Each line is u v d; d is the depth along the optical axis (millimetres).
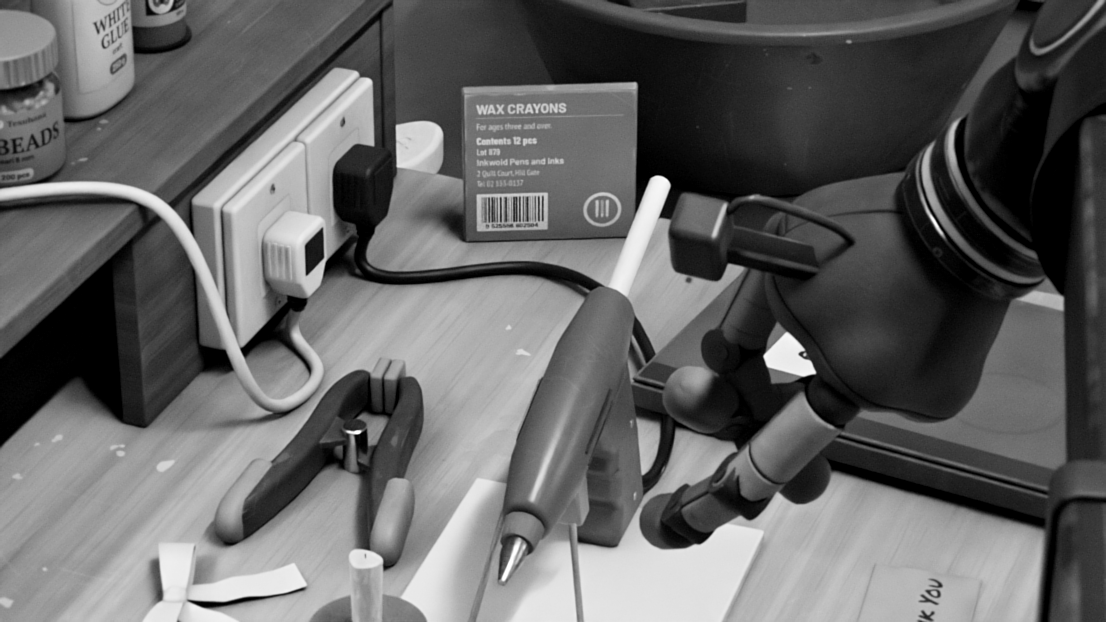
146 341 1597
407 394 1601
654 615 1464
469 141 1760
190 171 1591
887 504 1560
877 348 1039
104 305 1728
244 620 1471
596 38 1944
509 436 1613
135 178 1567
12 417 1626
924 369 1043
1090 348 778
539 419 1402
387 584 1497
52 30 1544
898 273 1034
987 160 997
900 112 1980
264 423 1622
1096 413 750
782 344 1655
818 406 1053
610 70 1963
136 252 1567
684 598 1476
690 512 1098
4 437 1609
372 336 1700
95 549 1521
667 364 1633
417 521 1544
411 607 1273
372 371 1619
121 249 1567
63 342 1693
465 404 1640
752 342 1109
